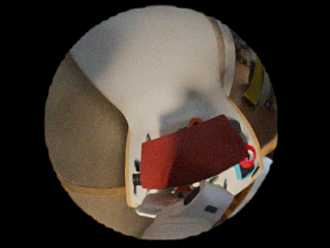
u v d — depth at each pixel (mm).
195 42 167
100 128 296
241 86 998
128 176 293
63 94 109
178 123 352
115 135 382
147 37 151
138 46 176
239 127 201
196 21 75
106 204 134
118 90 311
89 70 183
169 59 234
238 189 98
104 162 253
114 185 237
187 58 230
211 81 306
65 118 126
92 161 199
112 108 414
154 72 274
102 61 180
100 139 279
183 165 122
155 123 396
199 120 261
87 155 189
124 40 141
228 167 84
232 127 117
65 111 127
